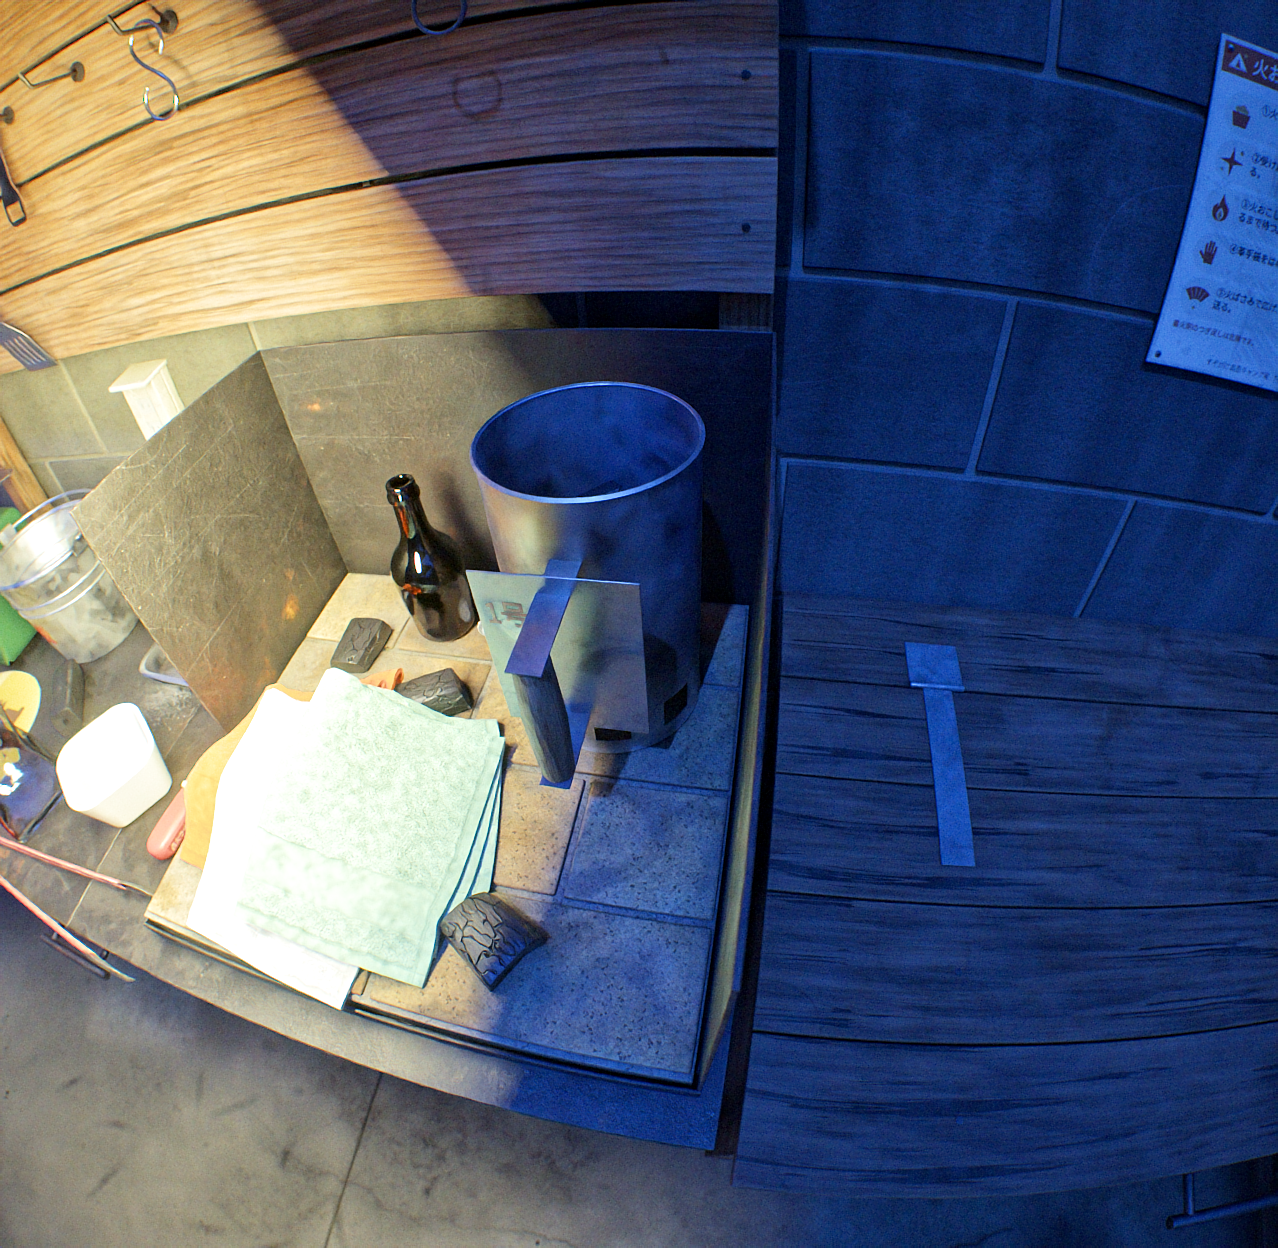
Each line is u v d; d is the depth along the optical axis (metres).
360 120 0.425
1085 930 0.448
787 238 0.508
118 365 0.730
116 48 0.376
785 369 0.594
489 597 0.417
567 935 0.463
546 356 0.548
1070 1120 0.345
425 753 0.557
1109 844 0.498
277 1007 0.462
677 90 0.382
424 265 0.510
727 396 0.542
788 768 0.601
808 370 0.590
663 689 0.536
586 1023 0.415
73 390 0.777
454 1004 0.428
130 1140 0.909
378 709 0.549
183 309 0.572
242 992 0.470
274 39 0.378
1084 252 0.443
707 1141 0.382
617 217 0.457
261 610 0.645
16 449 0.861
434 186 0.459
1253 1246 0.555
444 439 0.631
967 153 0.419
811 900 0.508
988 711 0.621
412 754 0.552
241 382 0.574
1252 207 0.353
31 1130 0.876
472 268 0.506
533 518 0.408
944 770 0.578
